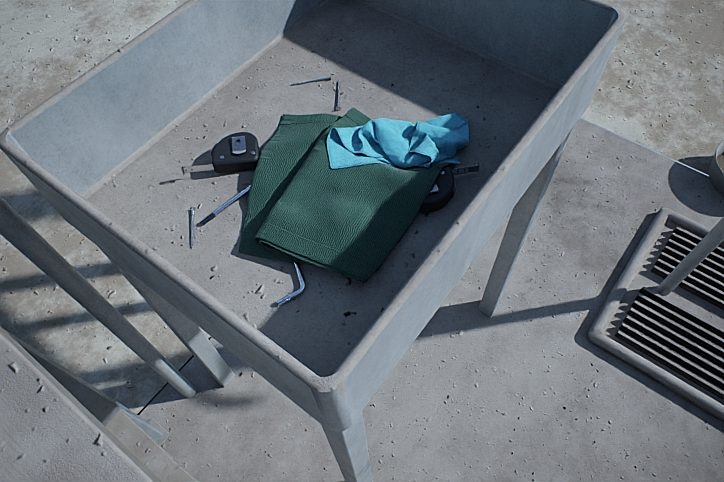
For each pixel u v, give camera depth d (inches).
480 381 53.72
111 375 55.48
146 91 29.79
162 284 23.21
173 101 31.72
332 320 25.68
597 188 65.32
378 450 50.71
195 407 53.40
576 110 29.47
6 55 81.91
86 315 59.08
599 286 58.61
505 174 22.69
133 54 27.94
